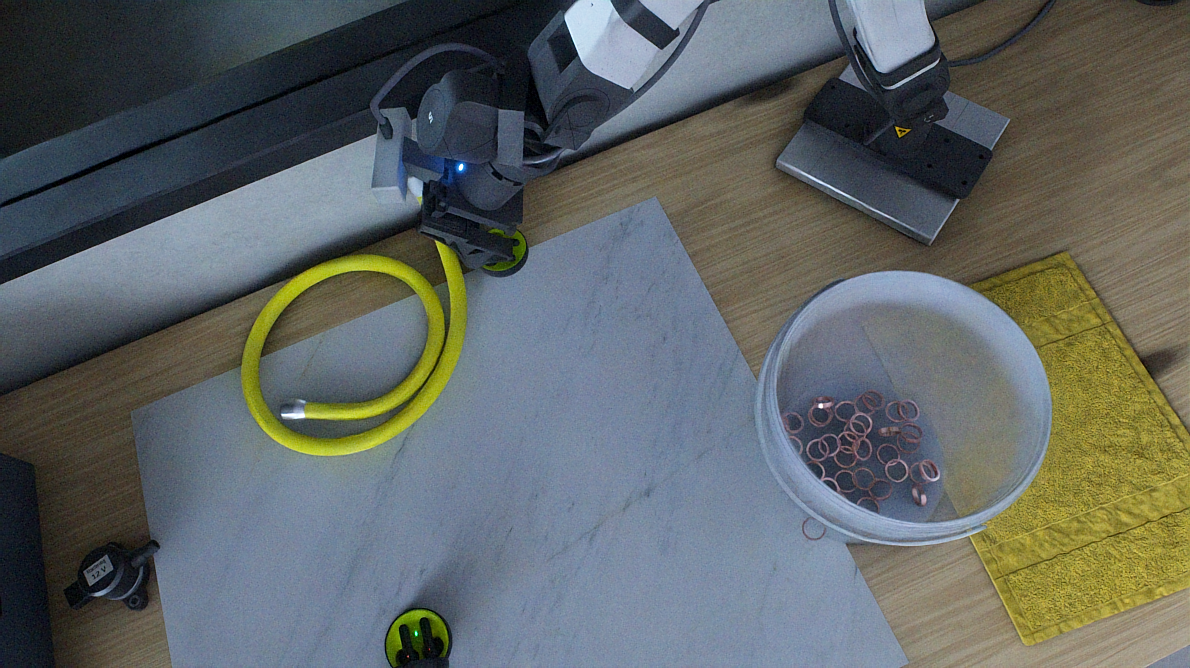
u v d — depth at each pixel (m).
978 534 0.704
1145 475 0.710
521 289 0.856
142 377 0.859
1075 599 0.674
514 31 0.763
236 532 0.776
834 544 0.716
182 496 0.797
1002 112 0.890
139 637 0.744
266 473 0.798
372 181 0.685
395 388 0.805
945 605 0.687
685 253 0.854
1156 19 0.923
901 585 0.697
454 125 0.622
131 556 0.747
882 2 0.635
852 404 0.750
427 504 0.769
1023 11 0.946
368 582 0.744
